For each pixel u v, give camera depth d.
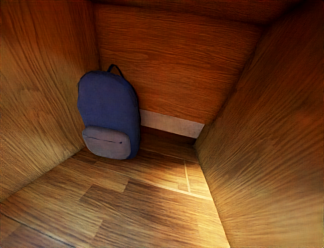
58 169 0.298
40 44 0.203
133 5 0.275
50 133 0.270
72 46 0.271
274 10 0.200
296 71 0.163
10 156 0.196
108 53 0.369
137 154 0.456
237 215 0.209
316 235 0.103
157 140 0.620
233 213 0.221
